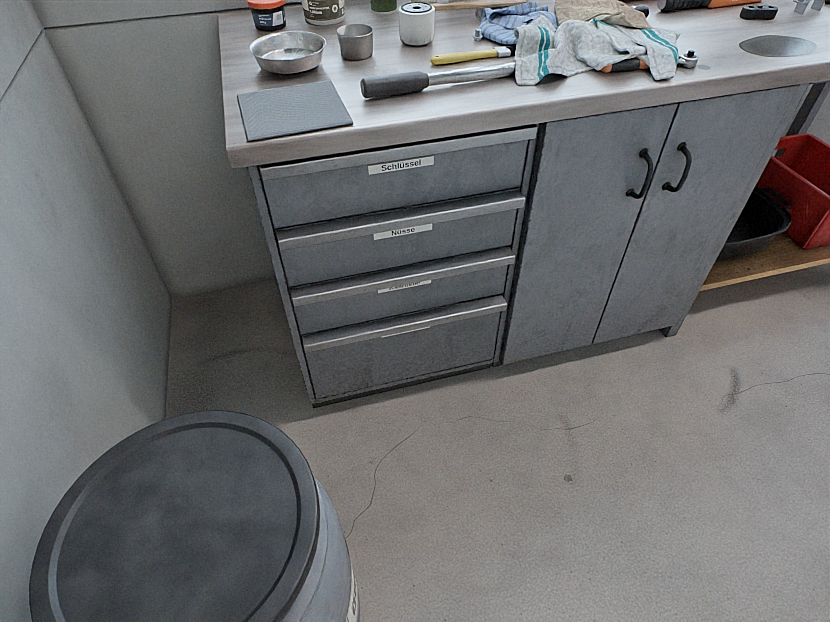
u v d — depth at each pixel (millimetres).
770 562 1259
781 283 1914
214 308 1870
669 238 1365
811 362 1666
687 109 1090
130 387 1338
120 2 1259
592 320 1532
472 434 1508
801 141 1946
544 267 1317
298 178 989
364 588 1233
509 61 1086
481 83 1016
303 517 704
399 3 1351
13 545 767
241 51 1145
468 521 1337
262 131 883
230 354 1724
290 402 1593
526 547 1292
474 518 1342
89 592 650
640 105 1014
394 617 1191
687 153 1139
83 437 1041
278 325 1809
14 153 999
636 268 1416
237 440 792
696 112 1102
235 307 1872
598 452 1464
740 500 1364
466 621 1183
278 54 1099
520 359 1576
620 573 1248
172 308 1873
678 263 1449
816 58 1073
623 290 1470
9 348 856
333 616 774
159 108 1447
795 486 1388
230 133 895
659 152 1152
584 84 1006
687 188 1253
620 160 1139
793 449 1461
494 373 1655
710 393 1592
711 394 1589
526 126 1008
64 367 1022
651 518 1336
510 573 1251
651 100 1013
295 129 888
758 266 1741
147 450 782
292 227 1062
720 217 1359
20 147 1027
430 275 1209
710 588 1222
